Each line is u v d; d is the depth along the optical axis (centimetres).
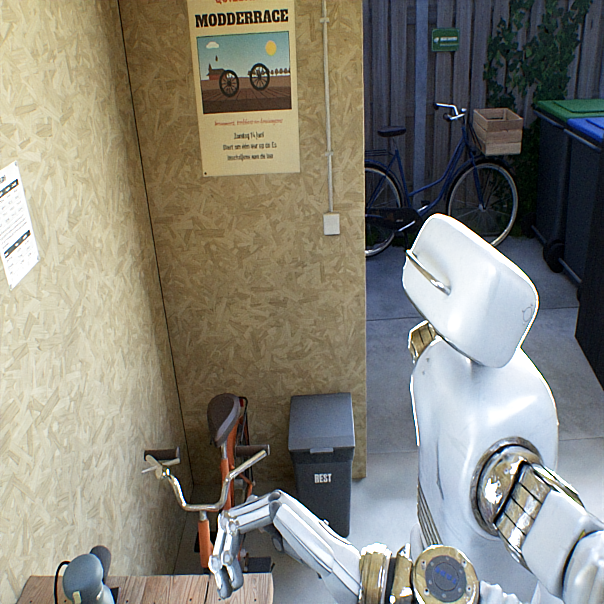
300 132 205.4
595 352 314.5
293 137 205.8
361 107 201.6
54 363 136.9
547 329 362.8
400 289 424.1
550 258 422.9
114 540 169.9
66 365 143.4
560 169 413.7
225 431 197.9
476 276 65.2
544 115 435.5
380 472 269.7
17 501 117.1
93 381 160.0
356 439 259.1
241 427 239.1
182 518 248.5
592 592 54.4
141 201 208.8
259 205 216.4
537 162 471.4
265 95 200.1
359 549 233.8
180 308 234.0
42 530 127.0
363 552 52.4
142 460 199.2
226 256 224.7
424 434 88.4
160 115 203.4
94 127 166.3
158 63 196.3
